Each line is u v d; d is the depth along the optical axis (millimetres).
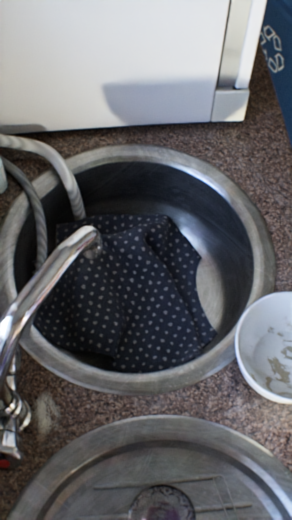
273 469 838
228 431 863
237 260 1098
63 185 1077
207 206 1114
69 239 751
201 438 860
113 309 1079
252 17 903
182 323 1090
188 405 884
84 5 861
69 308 1101
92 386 892
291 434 865
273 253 1000
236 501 849
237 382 901
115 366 1066
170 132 1116
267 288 969
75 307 1083
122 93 1030
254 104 1153
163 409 881
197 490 856
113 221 1171
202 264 1165
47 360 909
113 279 1123
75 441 855
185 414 878
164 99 1051
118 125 1101
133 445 865
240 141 1110
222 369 910
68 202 1125
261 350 912
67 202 1123
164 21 900
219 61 983
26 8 855
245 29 929
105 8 869
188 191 1119
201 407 883
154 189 1152
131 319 1113
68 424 869
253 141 1110
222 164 1084
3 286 964
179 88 1030
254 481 853
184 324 1090
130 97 1040
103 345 1046
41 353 914
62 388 893
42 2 848
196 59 974
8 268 981
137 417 873
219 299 1128
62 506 843
